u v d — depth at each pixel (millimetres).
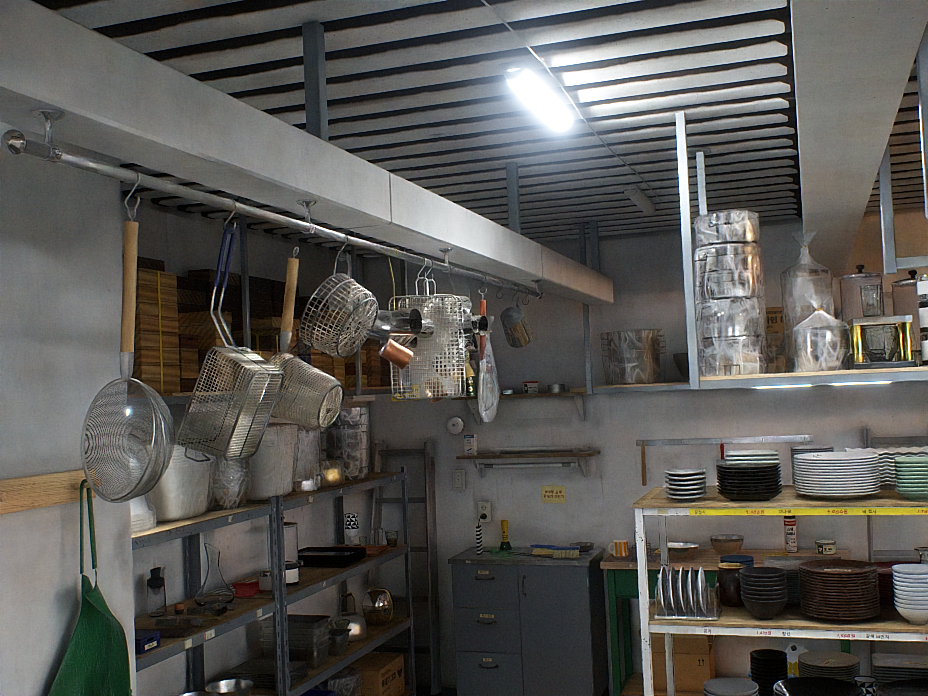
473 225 3294
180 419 4629
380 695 5518
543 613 5760
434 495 6378
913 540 5556
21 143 1428
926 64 1746
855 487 3401
